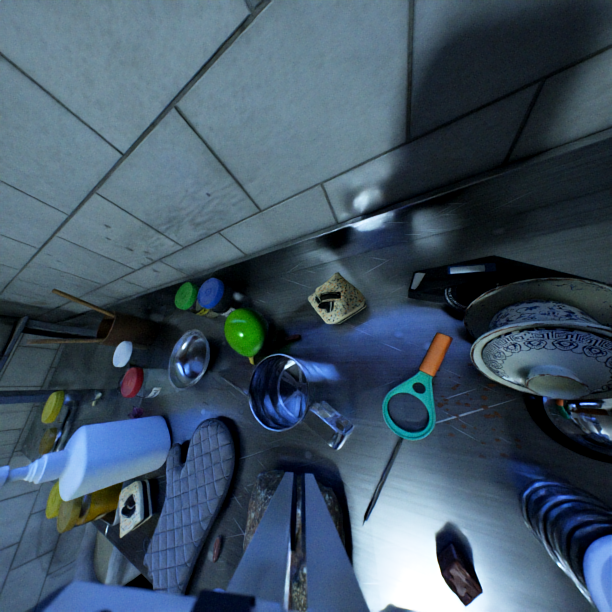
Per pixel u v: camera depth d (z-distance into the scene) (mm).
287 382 370
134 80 177
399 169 242
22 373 1014
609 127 196
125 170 256
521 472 207
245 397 411
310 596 56
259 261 420
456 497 224
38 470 322
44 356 1086
